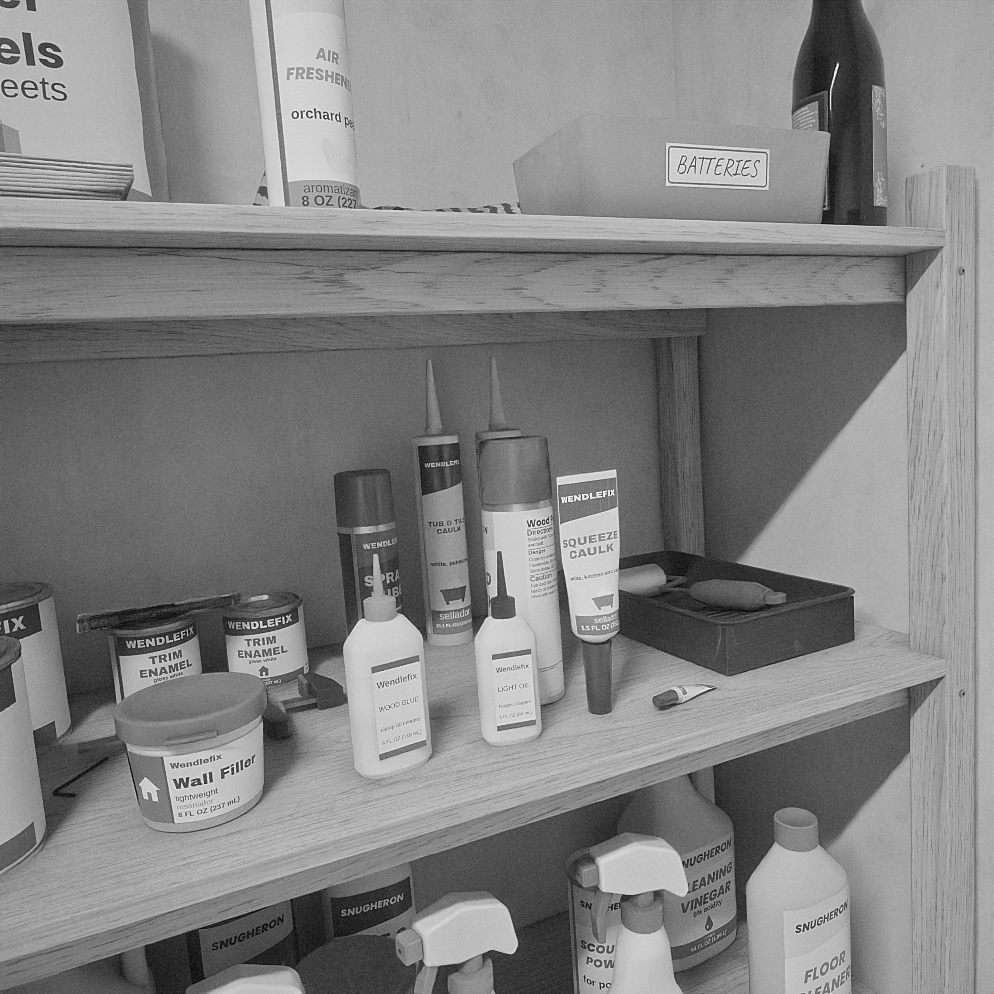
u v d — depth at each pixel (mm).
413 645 552
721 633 690
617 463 1012
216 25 779
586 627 613
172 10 762
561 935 979
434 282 515
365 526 761
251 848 471
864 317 793
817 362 852
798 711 627
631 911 656
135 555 786
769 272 629
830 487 855
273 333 765
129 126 623
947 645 694
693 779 1050
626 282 575
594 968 802
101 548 773
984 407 694
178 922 479
